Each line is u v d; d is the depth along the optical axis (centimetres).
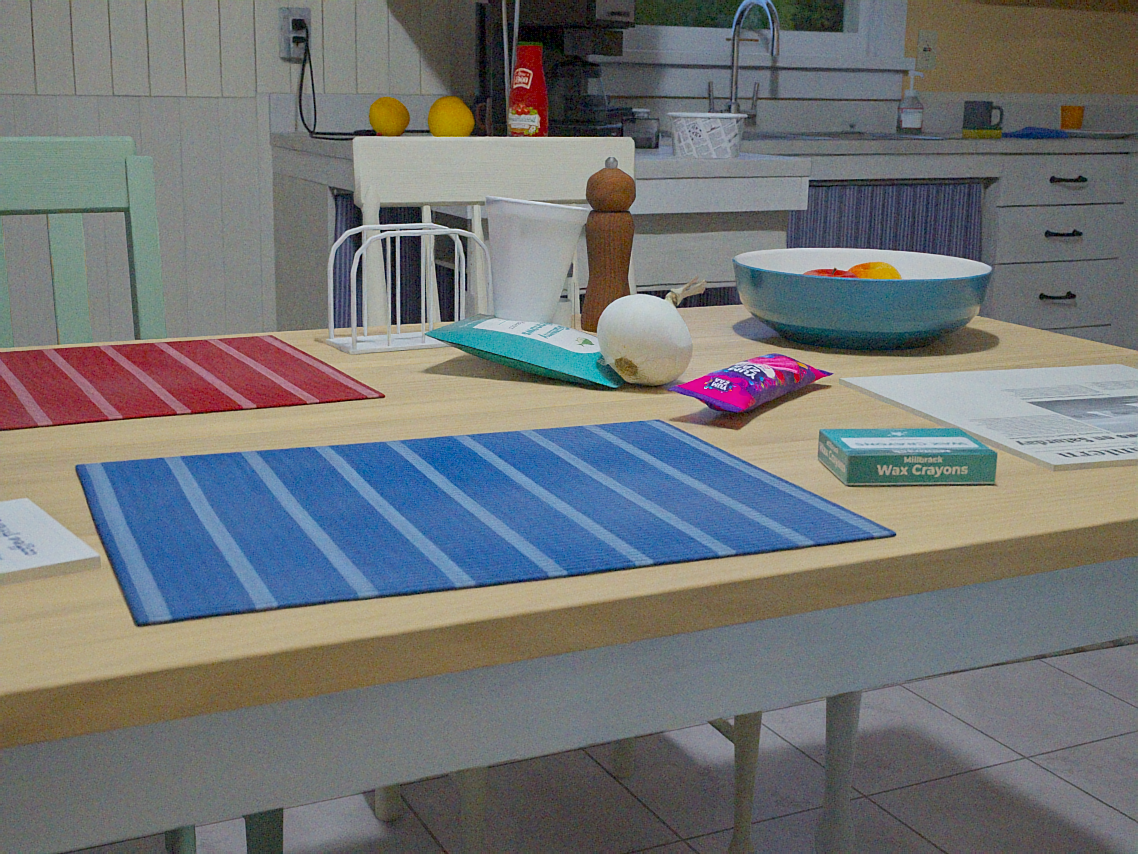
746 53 402.0
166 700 64.3
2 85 324.8
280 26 346.5
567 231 129.4
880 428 110.7
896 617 90.2
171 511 85.4
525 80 291.8
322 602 71.7
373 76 361.2
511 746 79.8
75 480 92.7
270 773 73.8
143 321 178.2
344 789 75.9
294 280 346.1
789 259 159.8
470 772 166.1
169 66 339.5
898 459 94.4
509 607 71.9
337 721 74.9
